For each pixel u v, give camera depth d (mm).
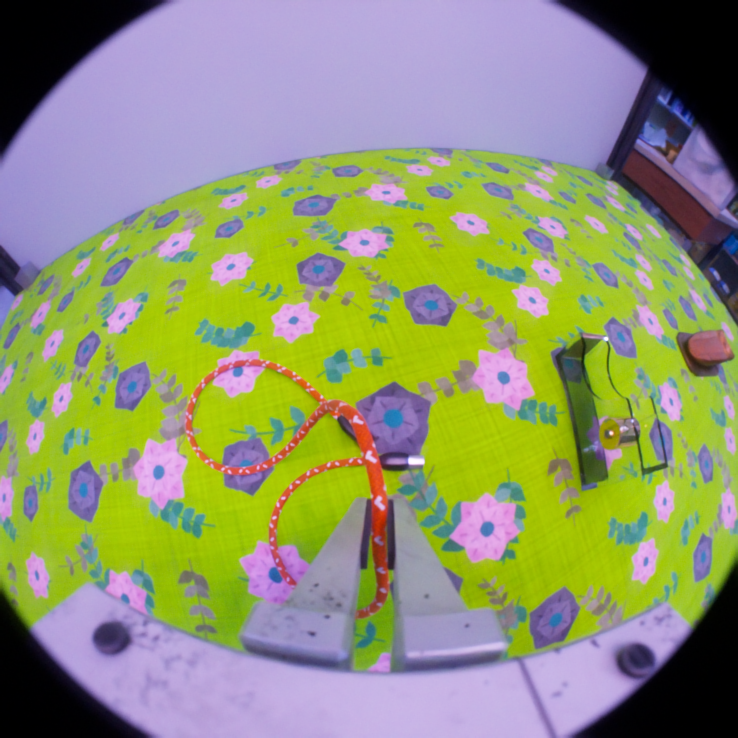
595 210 393
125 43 129
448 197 355
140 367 233
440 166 407
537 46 238
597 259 316
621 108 327
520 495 186
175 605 143
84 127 198
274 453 202
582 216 371
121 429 205
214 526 176
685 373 232
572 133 419
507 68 291
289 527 178
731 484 156
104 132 225
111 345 245
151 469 191
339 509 185
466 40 246
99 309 271
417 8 195
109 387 223
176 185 371
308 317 255
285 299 265
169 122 270
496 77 311
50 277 319
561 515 176
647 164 524
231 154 365
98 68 138
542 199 381
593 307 271
